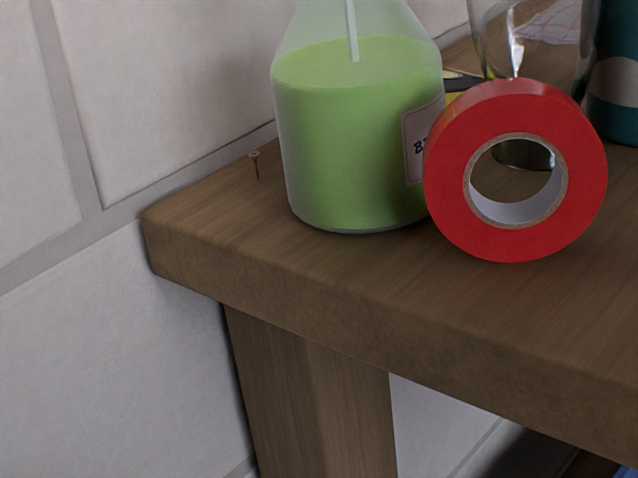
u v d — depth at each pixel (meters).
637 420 0.283
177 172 0.473
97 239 0.440
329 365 0.487
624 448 0.293
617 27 0.415
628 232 0.367
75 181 0.421
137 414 0.491
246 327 0.500
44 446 0.441
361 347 0.369
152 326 0.484
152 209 0.448
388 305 0.345
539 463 1.054
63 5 0.387
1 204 0.389
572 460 1.165
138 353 0.481
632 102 0.428
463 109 0.327
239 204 0.440
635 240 0.360
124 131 0.434
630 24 0.409
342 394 0.505
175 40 0.446
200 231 0.419
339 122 0.365
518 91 0.322
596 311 0.319
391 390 0.709
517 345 0.308
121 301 0.462
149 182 0.456
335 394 0.499
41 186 0.405
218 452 0.556
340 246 0.388
